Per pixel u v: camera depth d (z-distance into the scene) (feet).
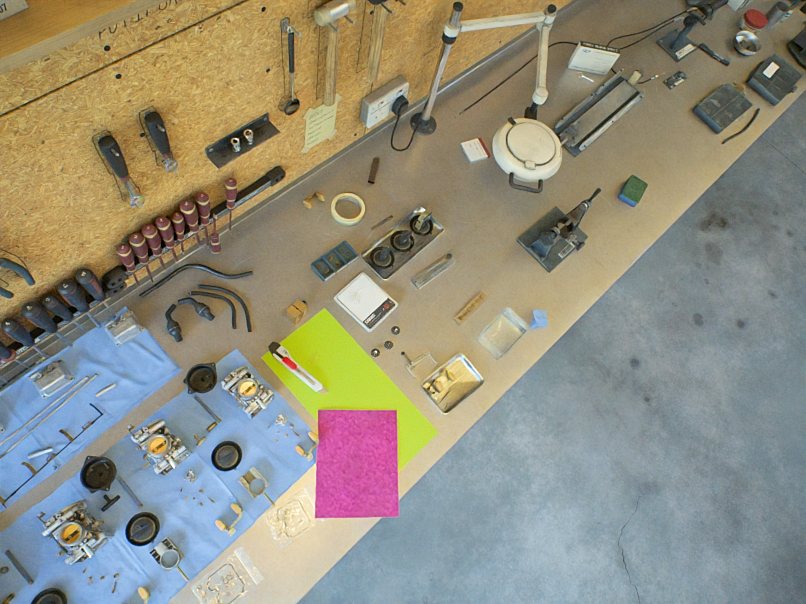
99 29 2.086
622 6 7.344
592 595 7.368
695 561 7.777
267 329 4.889
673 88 6.937
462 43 5.626
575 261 5.726
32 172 3.063
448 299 5.309
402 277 5.309
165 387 4.559
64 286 3.856
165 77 3.229
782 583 7.880
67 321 4.159
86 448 4.290
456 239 5.571
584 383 8.481
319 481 4.488
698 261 9.729
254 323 4.888
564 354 8.602
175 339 4.660
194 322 4.798
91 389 4.450
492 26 4.978
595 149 6.337
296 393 4.726
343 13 3.696
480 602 7.096
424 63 5.367
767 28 7.717
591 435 8.192
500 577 7.248
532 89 6.508
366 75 4.779
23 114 2.764
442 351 5.103
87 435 4.322
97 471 4.233
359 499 4.491
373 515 4.466
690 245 9.828
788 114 11.559
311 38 3.896
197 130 3.767
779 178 10.827
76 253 3.827
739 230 10.157
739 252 9.967
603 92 6.645
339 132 5.191
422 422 4.825
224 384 4.392
